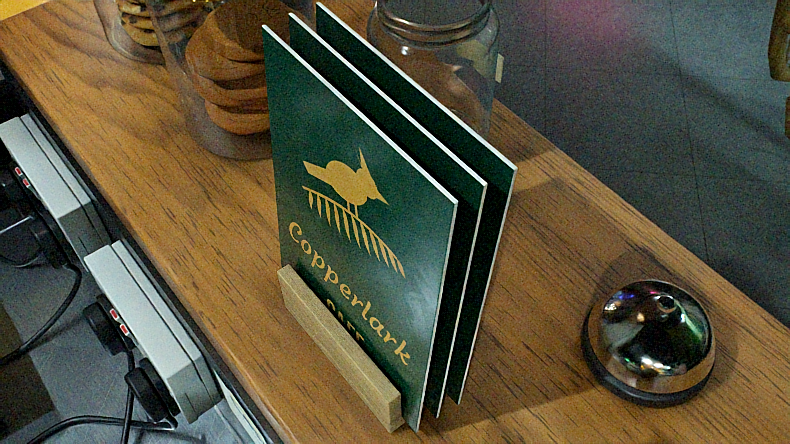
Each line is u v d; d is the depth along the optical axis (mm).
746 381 513
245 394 557
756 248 1978
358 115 360
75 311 848
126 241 649
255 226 598
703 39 2466
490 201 363
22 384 797
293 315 546
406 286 401
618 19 2534
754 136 2210
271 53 405
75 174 713
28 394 790
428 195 341
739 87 2331
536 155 637
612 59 2418
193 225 600
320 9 410
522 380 516
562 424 497
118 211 626
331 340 493
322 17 412
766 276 1926
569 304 551
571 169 627
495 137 650
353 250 435
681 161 2159
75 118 673
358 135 369
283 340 538
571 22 2530
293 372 523
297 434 497
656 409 503
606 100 2310
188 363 609
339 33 405
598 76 2373
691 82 2349
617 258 574
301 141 425
